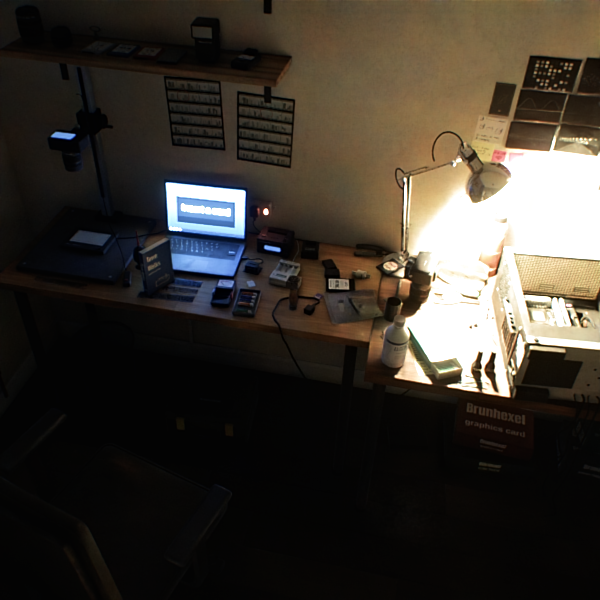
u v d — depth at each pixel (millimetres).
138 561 1729
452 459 2531
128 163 2416
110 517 1827
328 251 2390
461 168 2159
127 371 2672
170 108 2239
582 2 1791
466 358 1966
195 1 2000
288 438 2650
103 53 2005
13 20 2162
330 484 2483
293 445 2623
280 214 2418
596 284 2126
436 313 2128
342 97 2092
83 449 2576
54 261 2259
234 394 2640
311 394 2842
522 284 2159
